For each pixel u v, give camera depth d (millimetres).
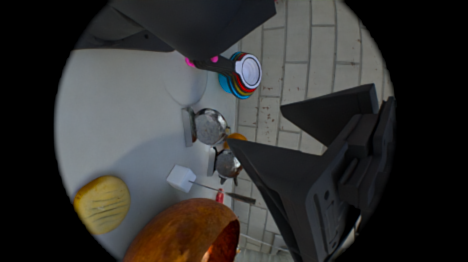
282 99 492
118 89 155
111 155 155
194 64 247
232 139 113
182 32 71
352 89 102
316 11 396
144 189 200
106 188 139
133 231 185
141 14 58
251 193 607
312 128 133
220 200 424
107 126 149
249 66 320
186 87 256
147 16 59
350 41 374
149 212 211
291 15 429
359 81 385
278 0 435
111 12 81
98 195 131
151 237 148
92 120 134
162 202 234
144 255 131
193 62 246
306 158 54
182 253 134
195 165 309
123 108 163
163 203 236
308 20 412
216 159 352
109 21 89
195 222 166
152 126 203
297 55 447
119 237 165
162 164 227
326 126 121
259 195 593
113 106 152
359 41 362
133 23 95
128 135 172
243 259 512
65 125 111
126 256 139
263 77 505
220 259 284
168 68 215
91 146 135
